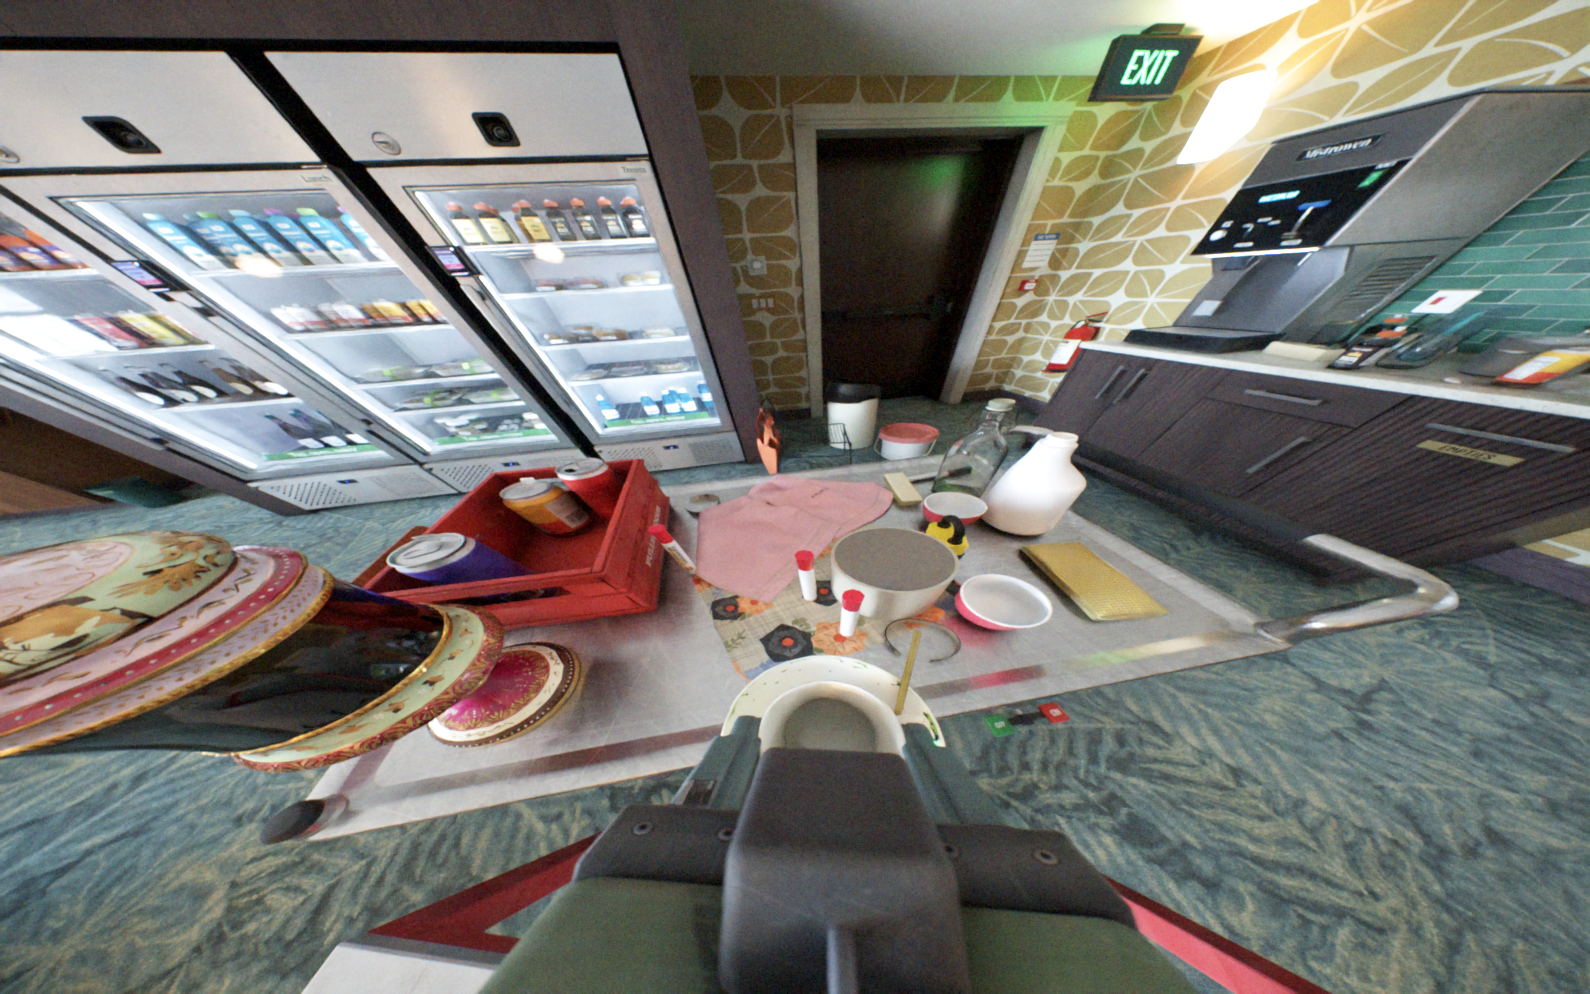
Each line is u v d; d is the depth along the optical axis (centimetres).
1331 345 134.3
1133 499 172.4
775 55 131.7
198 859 75.7
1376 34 113.5
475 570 31.0
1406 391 93.0
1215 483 139.0
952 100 158.4
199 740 14.7
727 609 38.4
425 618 21.6
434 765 27.0
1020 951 5.2
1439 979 55.4
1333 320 127.2
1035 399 278.7
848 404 208.6
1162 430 150.0
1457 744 81.3
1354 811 72.5
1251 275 132.0
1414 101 111.4
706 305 144.2
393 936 20.6
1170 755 82.4
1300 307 123.8
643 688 31.4
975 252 228.9
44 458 197.9
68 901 71.2
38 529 205.1
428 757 27.5
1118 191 188.4
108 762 93.5
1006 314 250.9
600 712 29.8
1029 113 164.8
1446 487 93.3
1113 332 212.3
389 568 31.0
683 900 6.0
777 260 199.6
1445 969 56.2
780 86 146.9
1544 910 60.6
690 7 106.9
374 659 18.1
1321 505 114.8
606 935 5.4
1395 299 124.4
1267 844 69.1
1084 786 78.3
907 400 330.3
